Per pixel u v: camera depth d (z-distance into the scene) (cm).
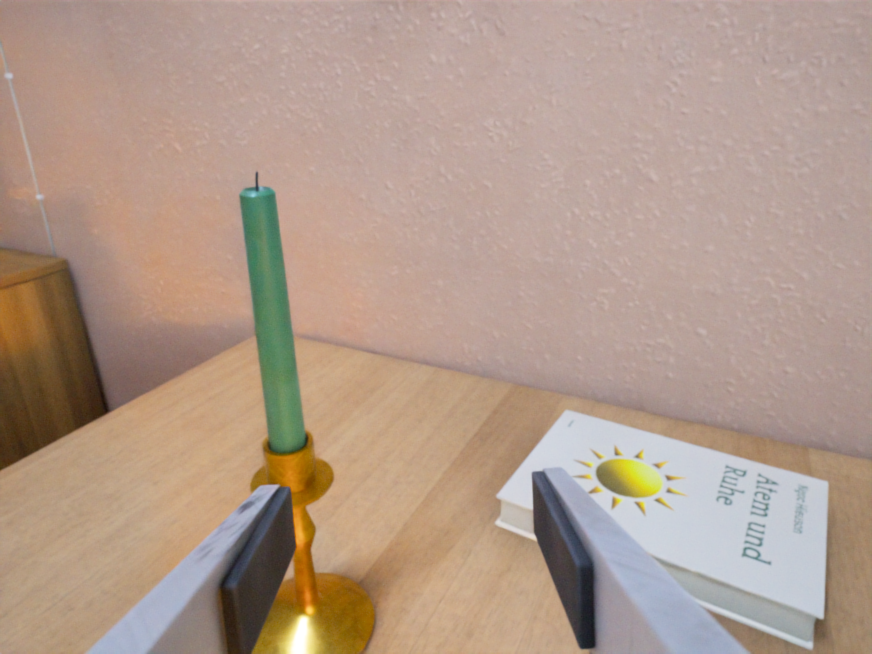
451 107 66.7
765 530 44.8
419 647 39.4
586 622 7.5
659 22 54.9
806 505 47.3
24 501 53.3
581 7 57.3
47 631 40.7
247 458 59.1
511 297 71.8
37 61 94.3
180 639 6.2
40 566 46.2
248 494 54.0
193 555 7.7
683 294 62.7
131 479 56.2
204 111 82.7
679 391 66.6
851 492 53.3
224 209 87.6
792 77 51.9
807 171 53.9
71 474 56.9
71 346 110.8
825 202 54.1
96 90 90.7
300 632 38.6
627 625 6.1
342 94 72.2
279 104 76.8
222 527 8.6
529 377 74.7
